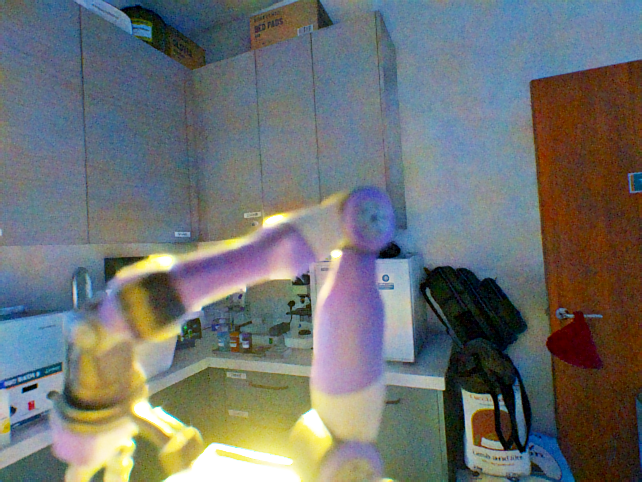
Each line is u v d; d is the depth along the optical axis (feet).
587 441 5.008
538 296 5.624
